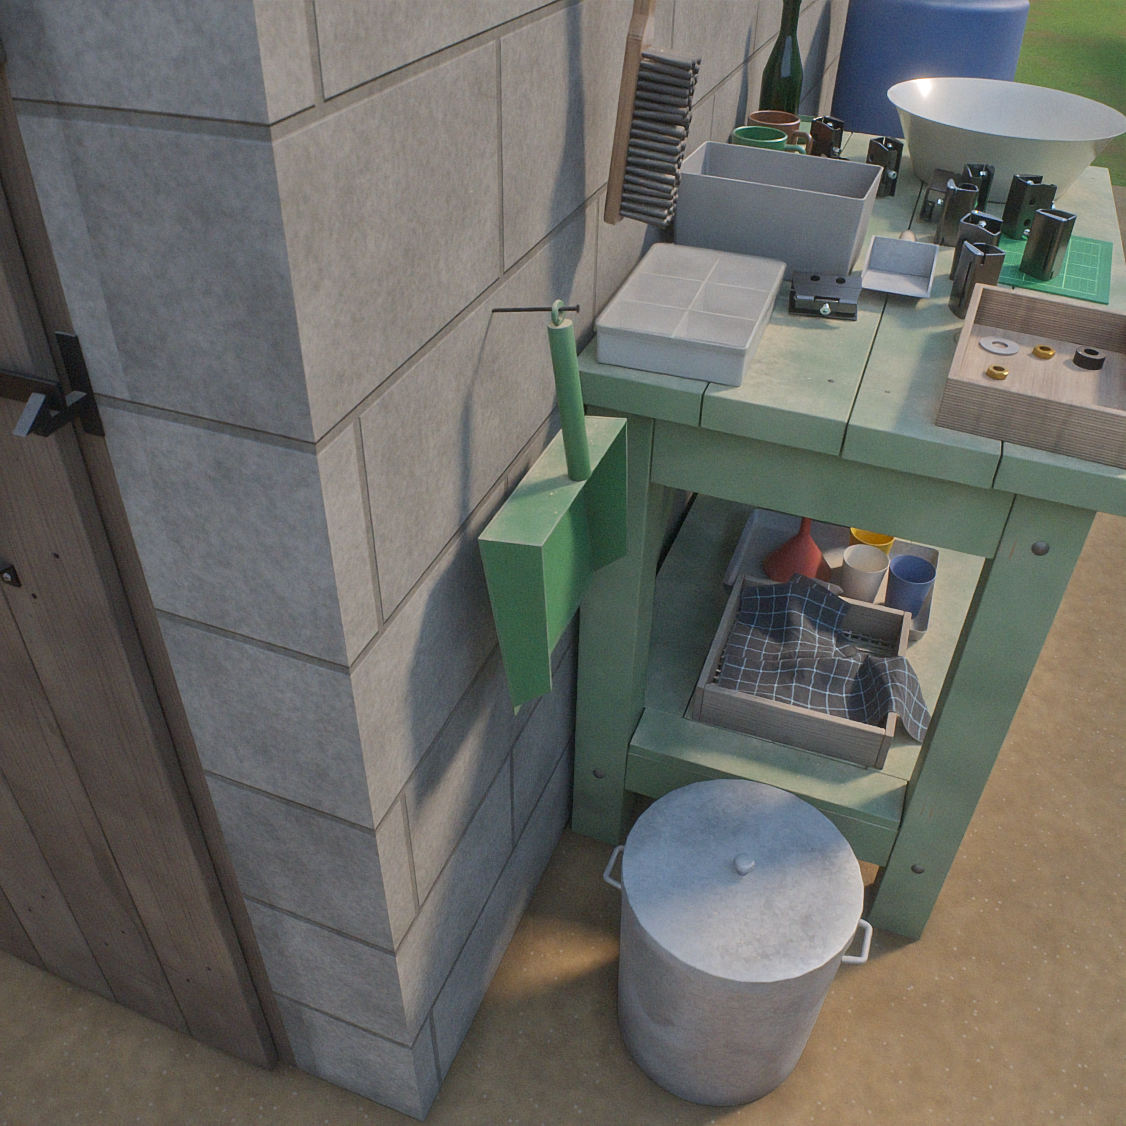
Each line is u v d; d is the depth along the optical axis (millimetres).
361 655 805
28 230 651
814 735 1455
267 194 570
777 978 1095
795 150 1509
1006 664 1166
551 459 989
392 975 1069
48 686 936
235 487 720
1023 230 1429
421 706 949
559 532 1058
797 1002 1148
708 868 1207
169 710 925
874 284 1250
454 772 1080
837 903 1170
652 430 1163
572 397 900
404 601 859
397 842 972
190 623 834
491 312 887
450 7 693
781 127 1559
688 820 1263
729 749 1477
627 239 1215
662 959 1138
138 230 618
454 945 1228
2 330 680
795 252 1275
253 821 986
